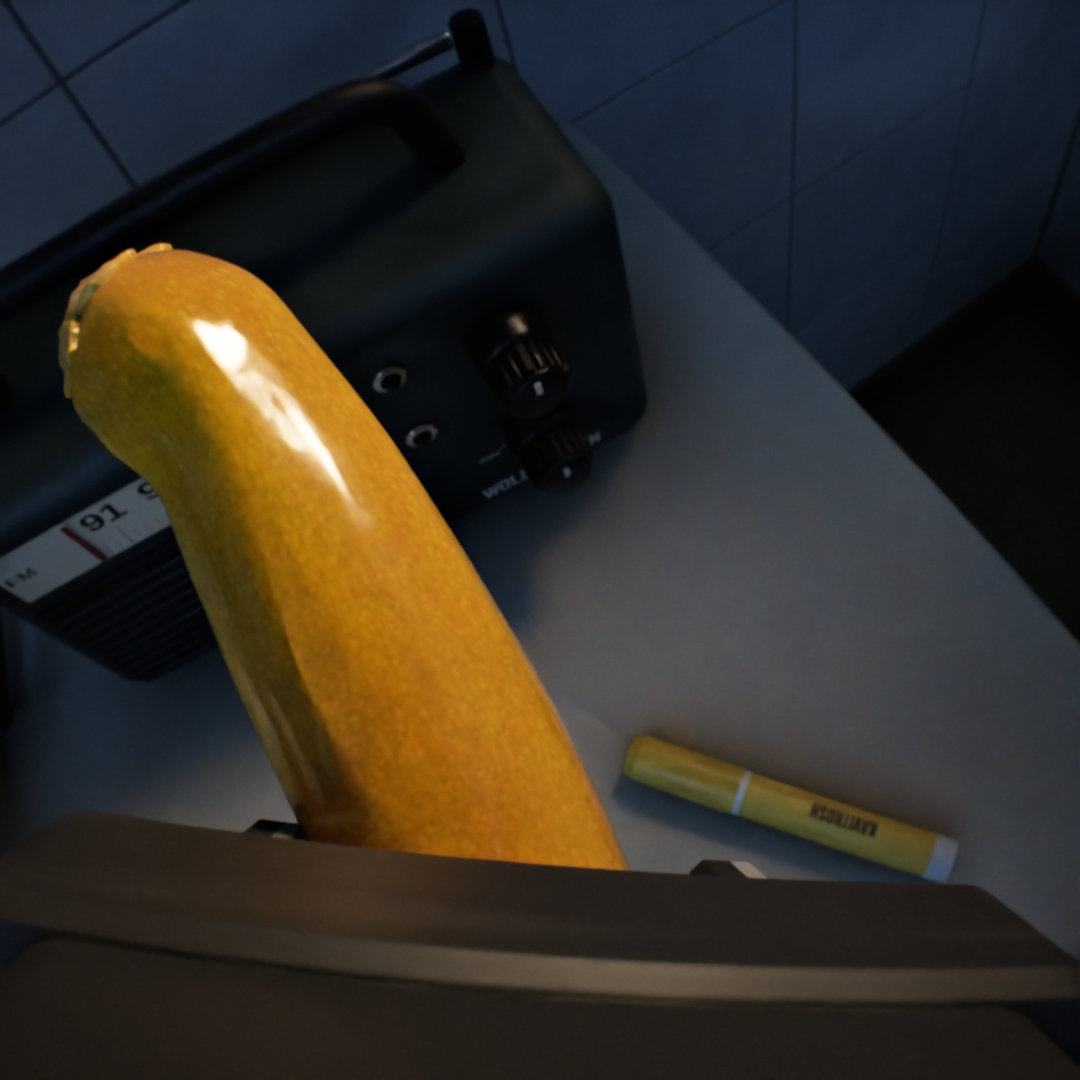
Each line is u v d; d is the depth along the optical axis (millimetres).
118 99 437
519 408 338
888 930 88
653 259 494
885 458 436
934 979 79
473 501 436
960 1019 75
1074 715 382
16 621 475
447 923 82
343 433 156
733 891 96
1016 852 366
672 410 461
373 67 341
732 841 387
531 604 437
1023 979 79
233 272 167
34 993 65
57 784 439
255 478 148
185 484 155
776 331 468
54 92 415
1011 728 384
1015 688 390
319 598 144
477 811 139
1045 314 1258
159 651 414
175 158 479
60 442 323
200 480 153
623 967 78
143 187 300
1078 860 361
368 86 303
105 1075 56
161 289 159
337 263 331
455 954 77
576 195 328
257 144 298
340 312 325
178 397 154
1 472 322
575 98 602
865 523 427
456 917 84
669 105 652
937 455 1233
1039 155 1015
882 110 792
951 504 424
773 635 415
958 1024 74
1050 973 79
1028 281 1251
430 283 325
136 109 446
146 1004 66
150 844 91
